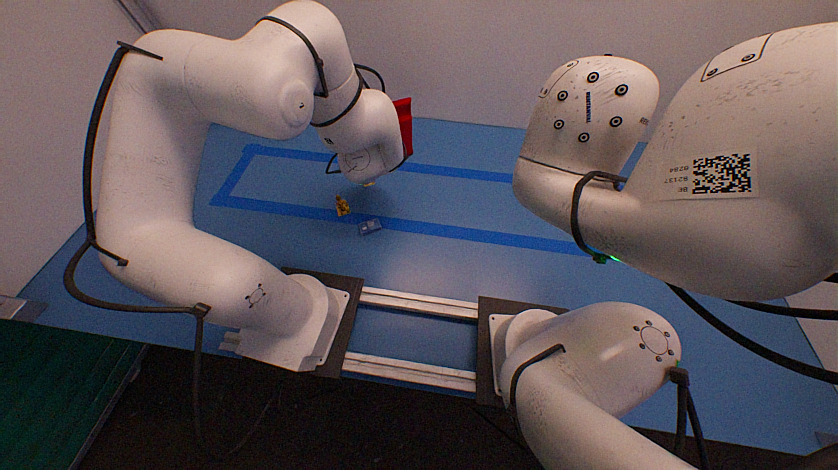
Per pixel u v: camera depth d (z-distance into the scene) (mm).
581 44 588
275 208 646
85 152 236
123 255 247
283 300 322
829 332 485
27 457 808
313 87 264
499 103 744
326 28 253
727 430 437
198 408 230
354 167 447
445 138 781
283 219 631
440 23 592
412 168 719
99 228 248
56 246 577
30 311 499
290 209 645
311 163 723
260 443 984
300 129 259
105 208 246
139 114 240
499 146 768
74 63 567
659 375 208
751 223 102
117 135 238
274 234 610
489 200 669
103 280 549
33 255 545
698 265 117
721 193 106
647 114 161
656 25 539
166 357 1123
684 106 123
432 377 444
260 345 392
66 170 577
